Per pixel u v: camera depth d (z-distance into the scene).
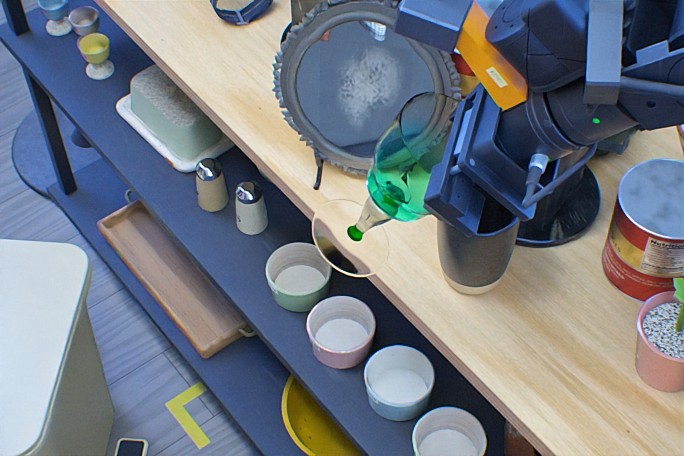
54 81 1.825
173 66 1.290
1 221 2.451
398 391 1.454
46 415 1.677
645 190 1.035
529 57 0.711
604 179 1.177
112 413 2.134
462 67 1.166
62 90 1.812
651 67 0.668
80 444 1.920
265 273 1.581
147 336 2.262
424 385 1.459
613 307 1.077
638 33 0.693
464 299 1.085
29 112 2.655
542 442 0.991
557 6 0.676
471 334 1.060
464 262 1.036
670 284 1.054
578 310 1.075
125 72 1.836
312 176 1.184
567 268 1.106
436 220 1.145
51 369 1.722
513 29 0.704
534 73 0.720
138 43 1.338
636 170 1.050
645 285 1.059
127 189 2.211
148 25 1.334
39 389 1.700
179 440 2.117
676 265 1.031
